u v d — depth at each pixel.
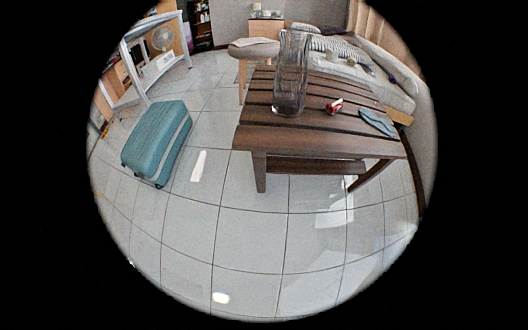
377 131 0.317
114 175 0.597
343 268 0.352
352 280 0.290
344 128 0.319
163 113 0.614
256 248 0.463
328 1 1.053
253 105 0.381
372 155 0.275
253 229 0.514
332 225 0.500
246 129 0.316
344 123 0.329
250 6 1.218
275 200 0.588
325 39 0.787
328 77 0.480
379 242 0.382
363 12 0.639
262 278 0.372
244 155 0.720
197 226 0.506
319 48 0.626
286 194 0.603
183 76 1.340
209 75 1.263
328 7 1.165
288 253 0.444
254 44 0.605
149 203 0.535
